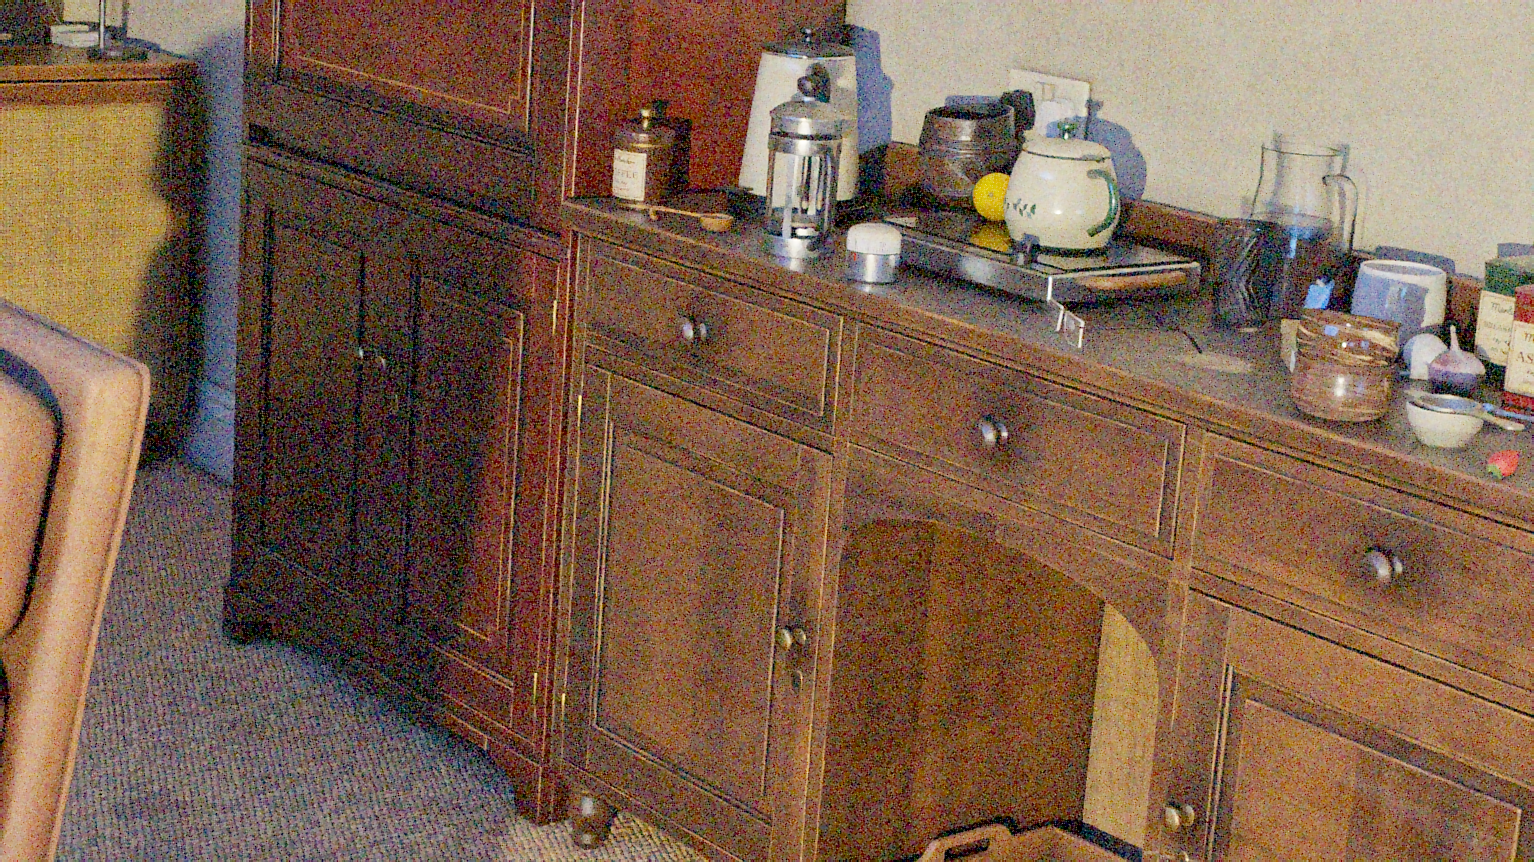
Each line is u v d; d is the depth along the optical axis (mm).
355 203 4206
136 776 4033
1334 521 2736
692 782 3634
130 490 1951
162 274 5509
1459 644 2631
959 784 3563
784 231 3409
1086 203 3290
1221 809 2909
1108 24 3595
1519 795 2610
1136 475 2941
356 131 4185
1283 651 2810
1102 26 3603
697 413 3545
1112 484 2970
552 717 3874
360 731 4272
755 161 3652
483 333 3966
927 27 3865
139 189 5439
